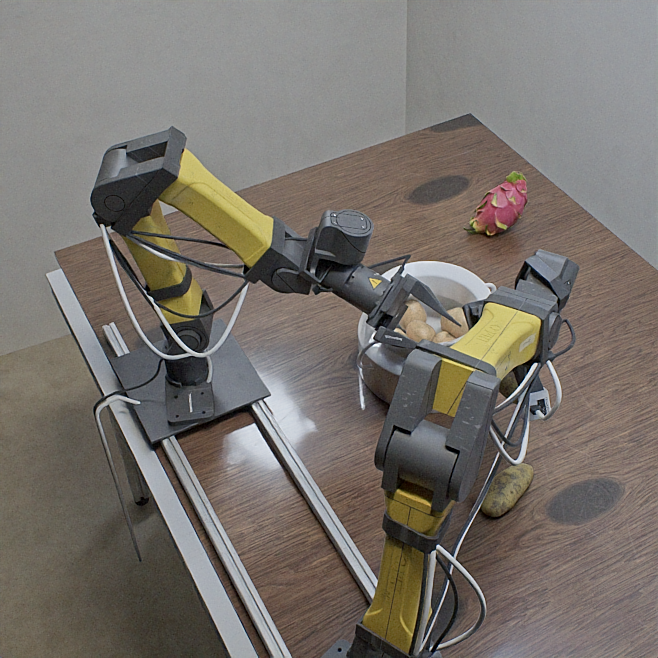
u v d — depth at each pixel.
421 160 2.019
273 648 1.252
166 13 2.315
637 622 1.277
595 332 1.649
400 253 1.815
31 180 2.448
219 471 1.479
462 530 1.076
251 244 1.357
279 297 1.746
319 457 1.489
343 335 1.671
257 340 1.672
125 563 2.258
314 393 1.581
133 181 1.269
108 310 1.742
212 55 2.429
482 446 0.973
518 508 1.408
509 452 1.479
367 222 1.366
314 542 1.384
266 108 2.587
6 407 2.614
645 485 1.427
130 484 2.309
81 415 2.582
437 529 1.002
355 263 1.381
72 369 2.702
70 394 2.636
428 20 2.477
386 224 1.877
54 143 2.410
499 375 1.040
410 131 2.789
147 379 1.583
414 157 2.027
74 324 1.725
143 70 2.382
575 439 1.491
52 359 2.732
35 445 2.517
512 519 1.396
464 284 1.568
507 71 2.202
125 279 1.799
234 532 1.401
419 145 2.057
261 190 1.972
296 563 1.361
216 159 2.626
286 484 1.456
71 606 2.188
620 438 1.489
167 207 2.660
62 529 2.332
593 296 1.710
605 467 1.452
